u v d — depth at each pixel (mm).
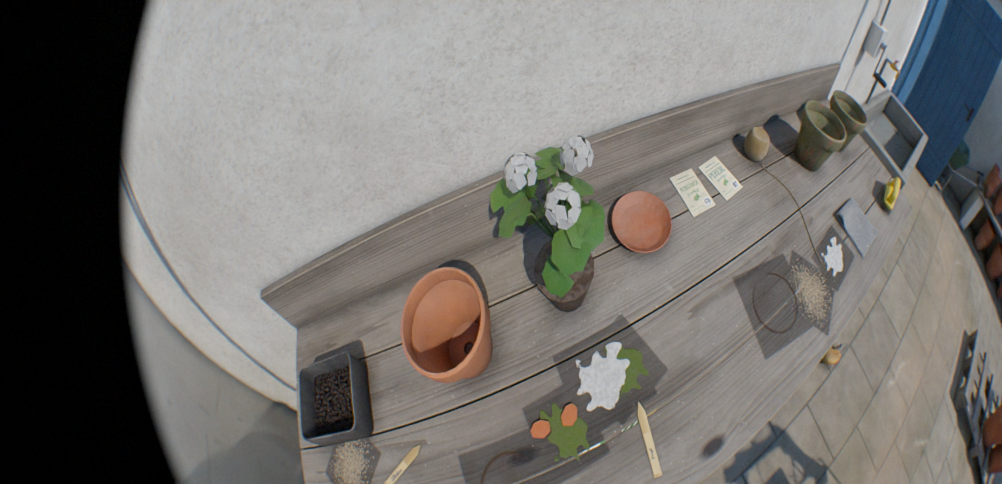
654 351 576
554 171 442
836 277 660
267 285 391
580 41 503
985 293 1332
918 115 2140
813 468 1013
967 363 983
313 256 449
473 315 566
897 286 1529
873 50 995
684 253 699
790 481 1001
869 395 1162
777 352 566
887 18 1020
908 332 1326
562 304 538
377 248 523
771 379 536
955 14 1268
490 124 521
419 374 514
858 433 1058
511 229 384
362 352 513
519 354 562
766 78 837
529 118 556
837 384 1235
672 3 531
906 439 939
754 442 1134
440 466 423
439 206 550
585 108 605
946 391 998
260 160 275
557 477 441
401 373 508
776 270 676
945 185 2006
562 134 620
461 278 503
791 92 932
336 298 529
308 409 374
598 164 704
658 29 558
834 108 868
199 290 214
